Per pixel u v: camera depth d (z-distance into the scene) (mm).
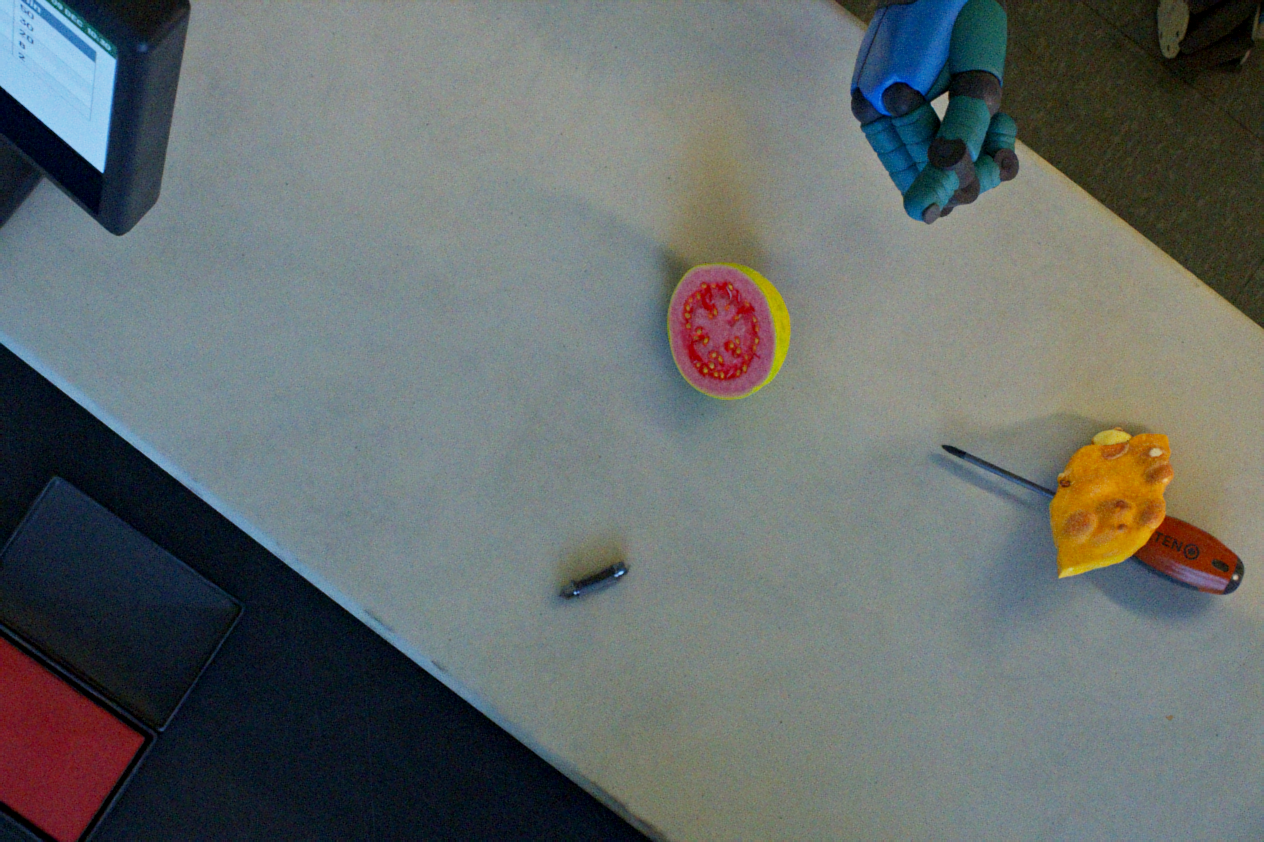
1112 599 1351
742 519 1344
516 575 1335
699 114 1361
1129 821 1341
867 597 1344
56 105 1137
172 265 1339
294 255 1343
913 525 1348
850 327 1355
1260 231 2399
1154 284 1366
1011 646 1346
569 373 1345
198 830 1393
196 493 1333
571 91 1358
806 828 1332
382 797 1400
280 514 1331
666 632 1336
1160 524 1332
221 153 1345
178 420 1332
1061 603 1349
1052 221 1366
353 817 1398
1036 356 1360
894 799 1335
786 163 1361
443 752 1404
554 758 1329
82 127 1137
